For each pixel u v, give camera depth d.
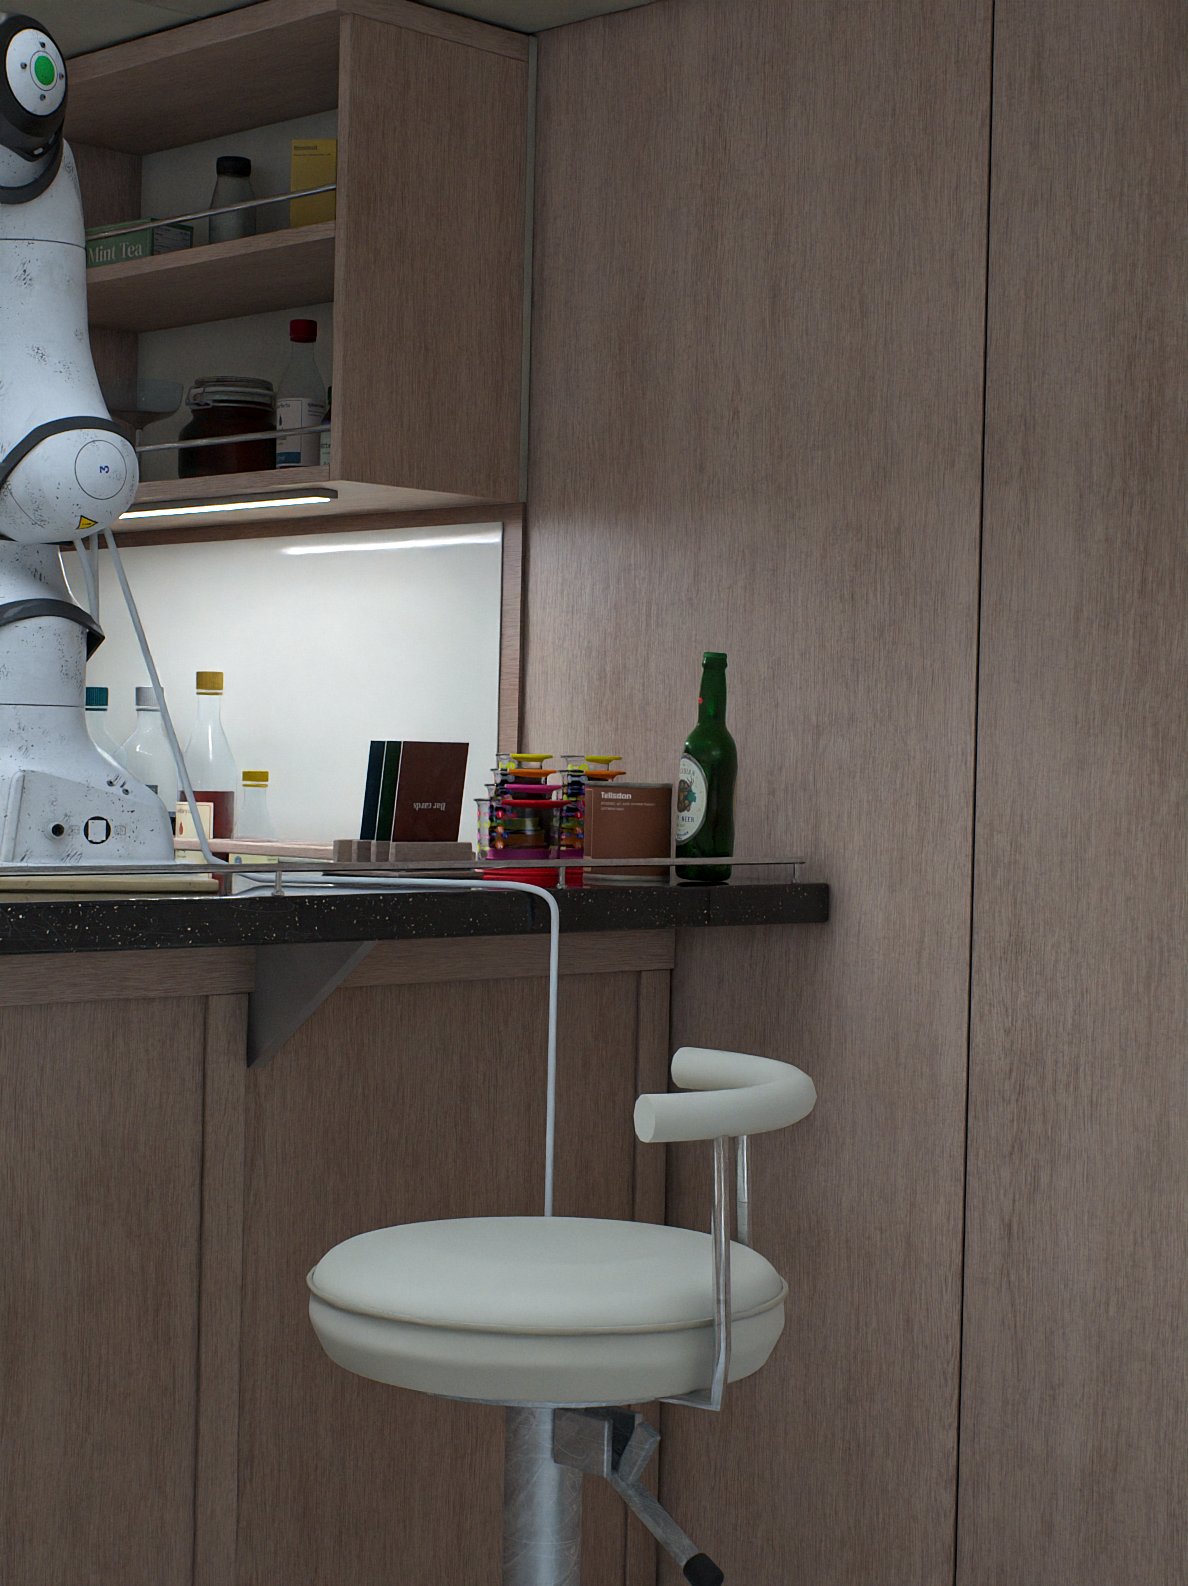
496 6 2.860
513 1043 2.646
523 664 2.970
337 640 3.180
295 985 2.364
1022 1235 2.489
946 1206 2.551
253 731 3.292
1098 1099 2.432
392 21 2.812
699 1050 2.181
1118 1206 2.415
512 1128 2.647
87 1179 2.291
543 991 2.673
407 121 2.830
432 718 3.060
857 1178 2.628
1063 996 2.460
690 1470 2.781
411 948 2.537
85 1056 2.286
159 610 3.431
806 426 2.684
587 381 2.904
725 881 2.622
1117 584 2.423
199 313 3.292
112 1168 2.309
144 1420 2.339
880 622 2.615
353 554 3.161
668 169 2.822
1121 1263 2.412
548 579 2.943
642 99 2.850
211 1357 2.382
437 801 2.560
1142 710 2.403
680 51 2.812
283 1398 2.449
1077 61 2.459
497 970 2.617
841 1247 2.642
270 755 3.268
